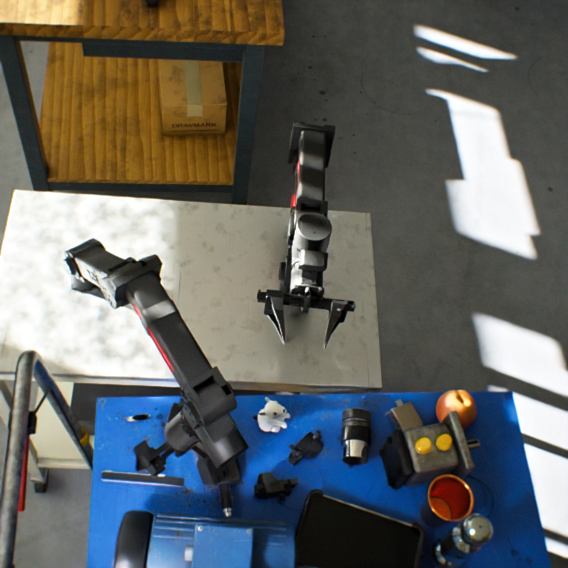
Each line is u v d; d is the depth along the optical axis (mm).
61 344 1585
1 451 2224
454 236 2776
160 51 2124
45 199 1757
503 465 1554
